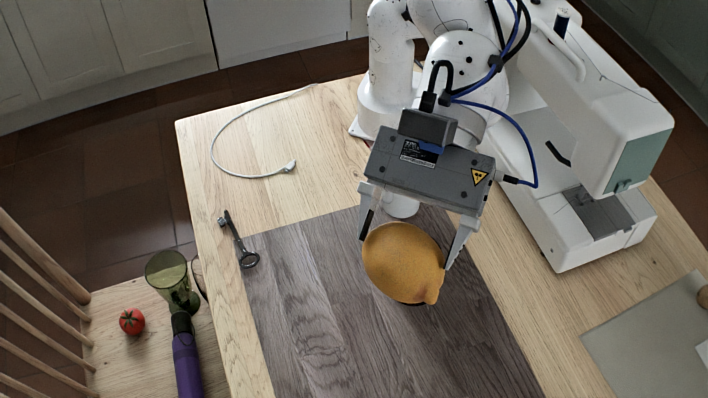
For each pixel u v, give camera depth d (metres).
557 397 0.751
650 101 0.711
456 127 0.492
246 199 0.985
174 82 2.368
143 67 2.184
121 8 1.946
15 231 0.945
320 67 2.404
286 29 2.280
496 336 0.813
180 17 2.085
